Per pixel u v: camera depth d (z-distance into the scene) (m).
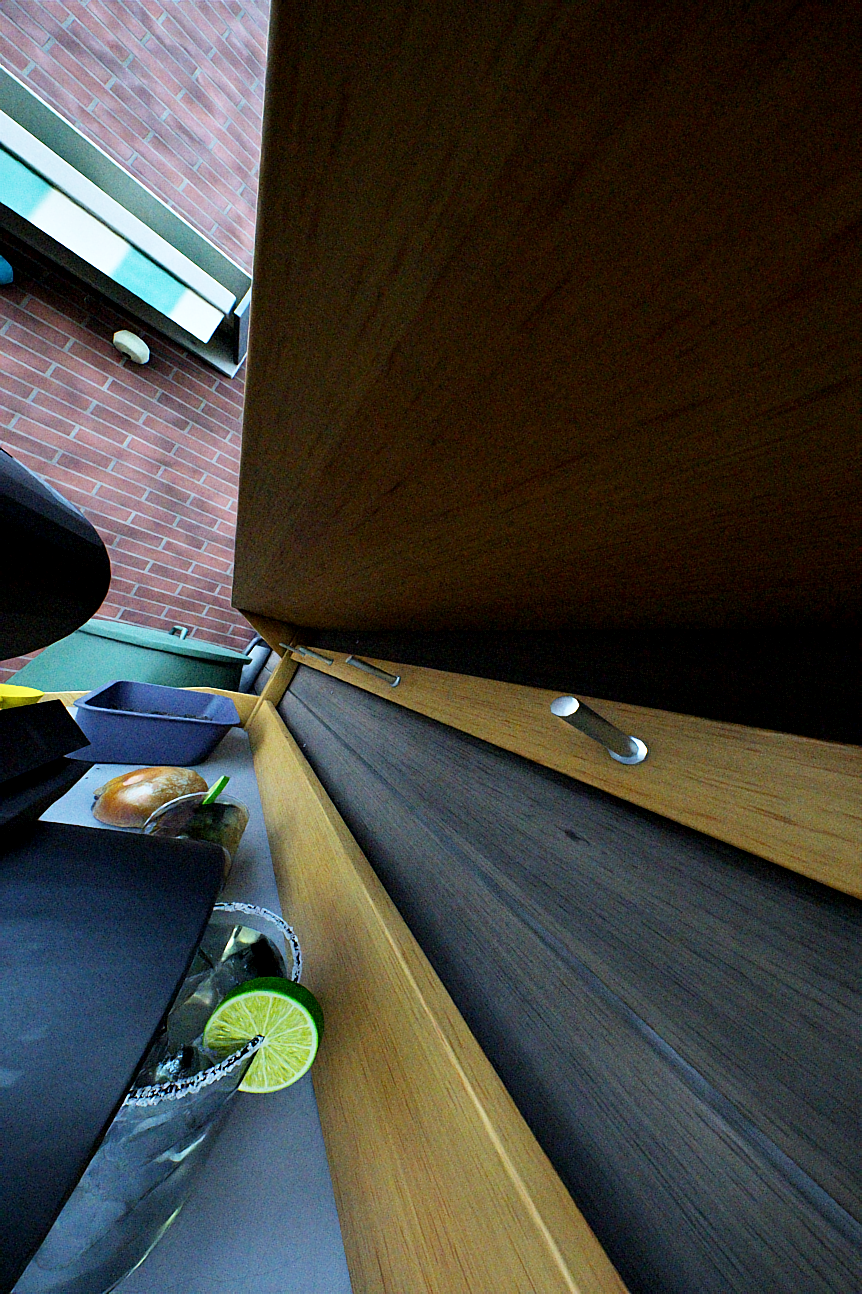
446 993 0.152
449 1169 0.111
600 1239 0.105
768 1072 0.095
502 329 0.052
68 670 0.742
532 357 0.055
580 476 0.079
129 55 0.970
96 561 0.065
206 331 0.998
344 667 0.449
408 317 0.054
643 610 0.149
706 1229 0.092
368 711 0.407
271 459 0.107
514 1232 0.093
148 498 1.142
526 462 0.079
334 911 0.221
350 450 0.092
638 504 0.083
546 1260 0.087
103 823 0.329
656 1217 0.099
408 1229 0.112
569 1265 0.085
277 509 0.145
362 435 0.085
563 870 0.160
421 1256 0.107
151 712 0.633
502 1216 0.096
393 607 0.287
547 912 0.157
